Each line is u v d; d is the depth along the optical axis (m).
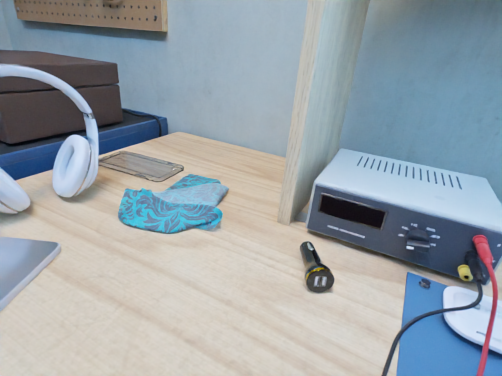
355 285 0.334
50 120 0.612
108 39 0.852
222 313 0.286
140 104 0.880
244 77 0.691
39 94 0.581
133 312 0.279
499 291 0.343
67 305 0.281
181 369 0.235
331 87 0.427
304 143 0.387
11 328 0.256
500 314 0.302
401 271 0.361
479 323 0.293
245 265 0.350
